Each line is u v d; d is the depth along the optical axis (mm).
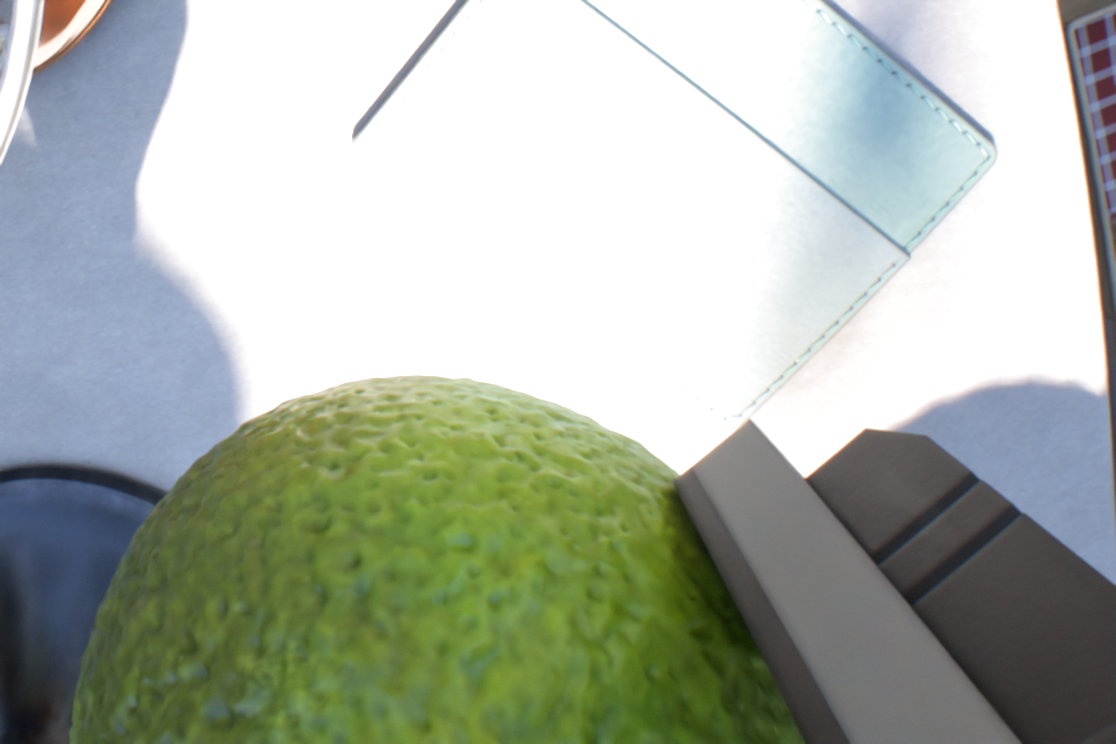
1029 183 154
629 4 161
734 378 170
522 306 178
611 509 53
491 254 174
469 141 171
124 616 58
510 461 56
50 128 189
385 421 62
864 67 155
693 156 163
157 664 52
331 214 182
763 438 52
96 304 196
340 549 51
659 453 179
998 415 163
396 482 55
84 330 198
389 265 181
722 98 161
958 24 152
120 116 186
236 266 188
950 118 154
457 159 172
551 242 171
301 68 177
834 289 163
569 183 169
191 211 187
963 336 162
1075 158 152
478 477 54
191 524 60
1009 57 151
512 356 180
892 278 163
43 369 202
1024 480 165
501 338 180
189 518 61
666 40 161
